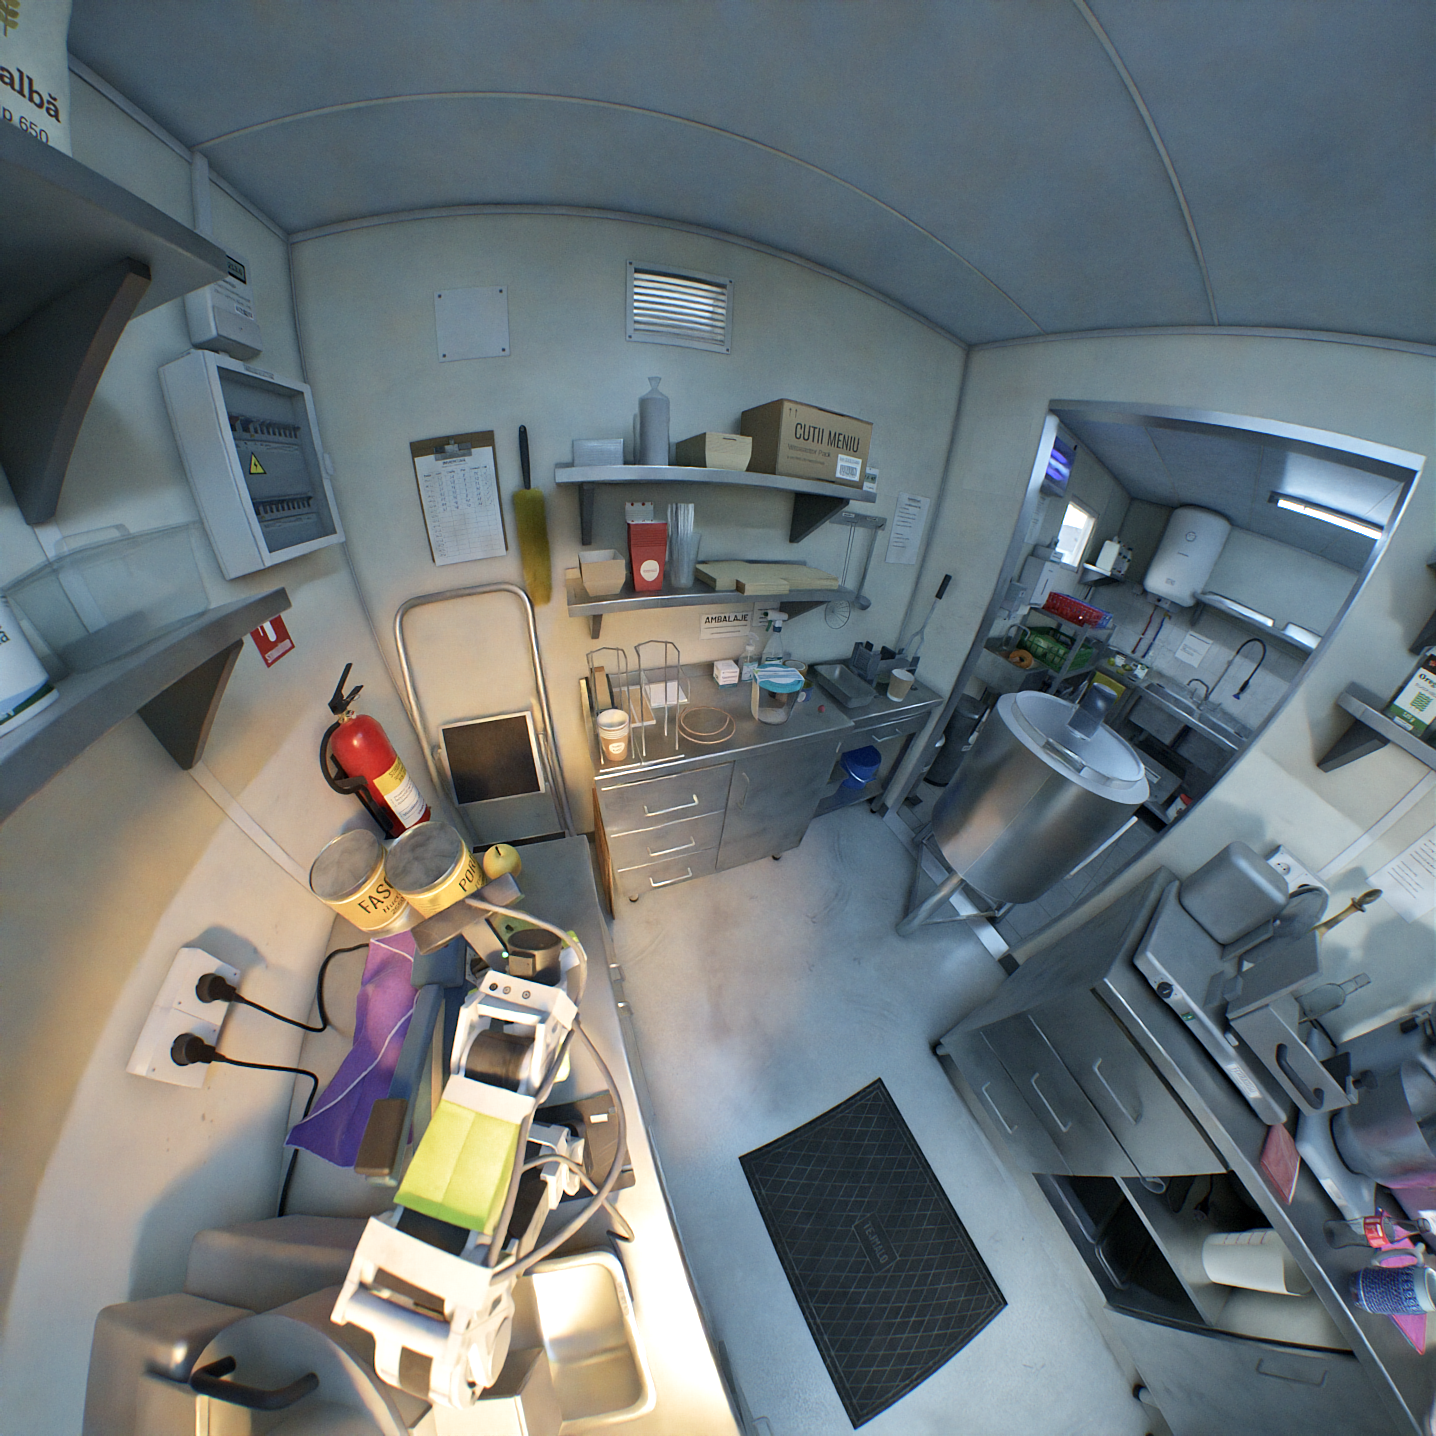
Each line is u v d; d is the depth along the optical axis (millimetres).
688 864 1324
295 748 512
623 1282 144
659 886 1364
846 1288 347
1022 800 827
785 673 1037
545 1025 224
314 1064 301
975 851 997
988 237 322
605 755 944
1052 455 1169
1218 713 1257
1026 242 288
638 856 1186
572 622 1074
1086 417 591
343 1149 220
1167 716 1433
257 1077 220
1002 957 1102
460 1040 206
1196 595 1192
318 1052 317
